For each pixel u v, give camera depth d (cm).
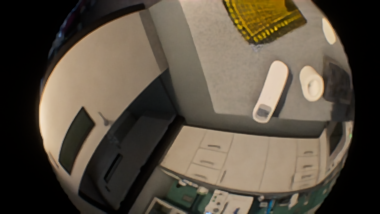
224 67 26.3
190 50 127.6
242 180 119.6
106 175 149.1
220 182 125.2
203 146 173.4
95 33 58.6
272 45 18.1
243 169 130.0
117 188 124.7
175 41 126.0
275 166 115.4
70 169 37.7
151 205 136.9
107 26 67.4
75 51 45.0
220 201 108.1
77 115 58.3
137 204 119.9
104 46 73.0
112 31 74.8
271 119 142.7
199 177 138.8
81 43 48.3
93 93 72.9
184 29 111.9
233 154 150.2
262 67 22.3
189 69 146.0
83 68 59.1
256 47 19.9
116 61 89.0
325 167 51.2
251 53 21.4
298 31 12.7
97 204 59.4
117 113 97.6
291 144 125.8
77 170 47.2
